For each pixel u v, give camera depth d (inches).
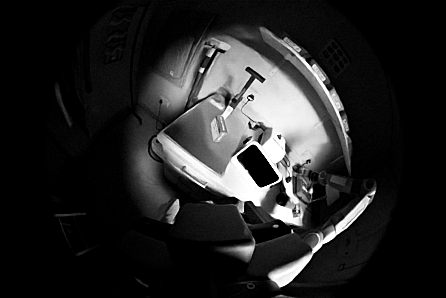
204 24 12.80
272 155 21.98
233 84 26.63
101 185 21.06
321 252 16.53
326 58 8.56
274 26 9.61
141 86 38.63
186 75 27.97
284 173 27.71
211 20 11.61
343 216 4.88
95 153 23.08
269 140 21.03
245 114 31.09
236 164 19.50
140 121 42.74
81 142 13.52
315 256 17.63
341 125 11.69
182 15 9.41
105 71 11.84
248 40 15.54
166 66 24.07
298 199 26.37
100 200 17.62
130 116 43.38
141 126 45.69
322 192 38.45
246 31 13.53
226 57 21.16
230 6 7.26
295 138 29.51
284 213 20.53
